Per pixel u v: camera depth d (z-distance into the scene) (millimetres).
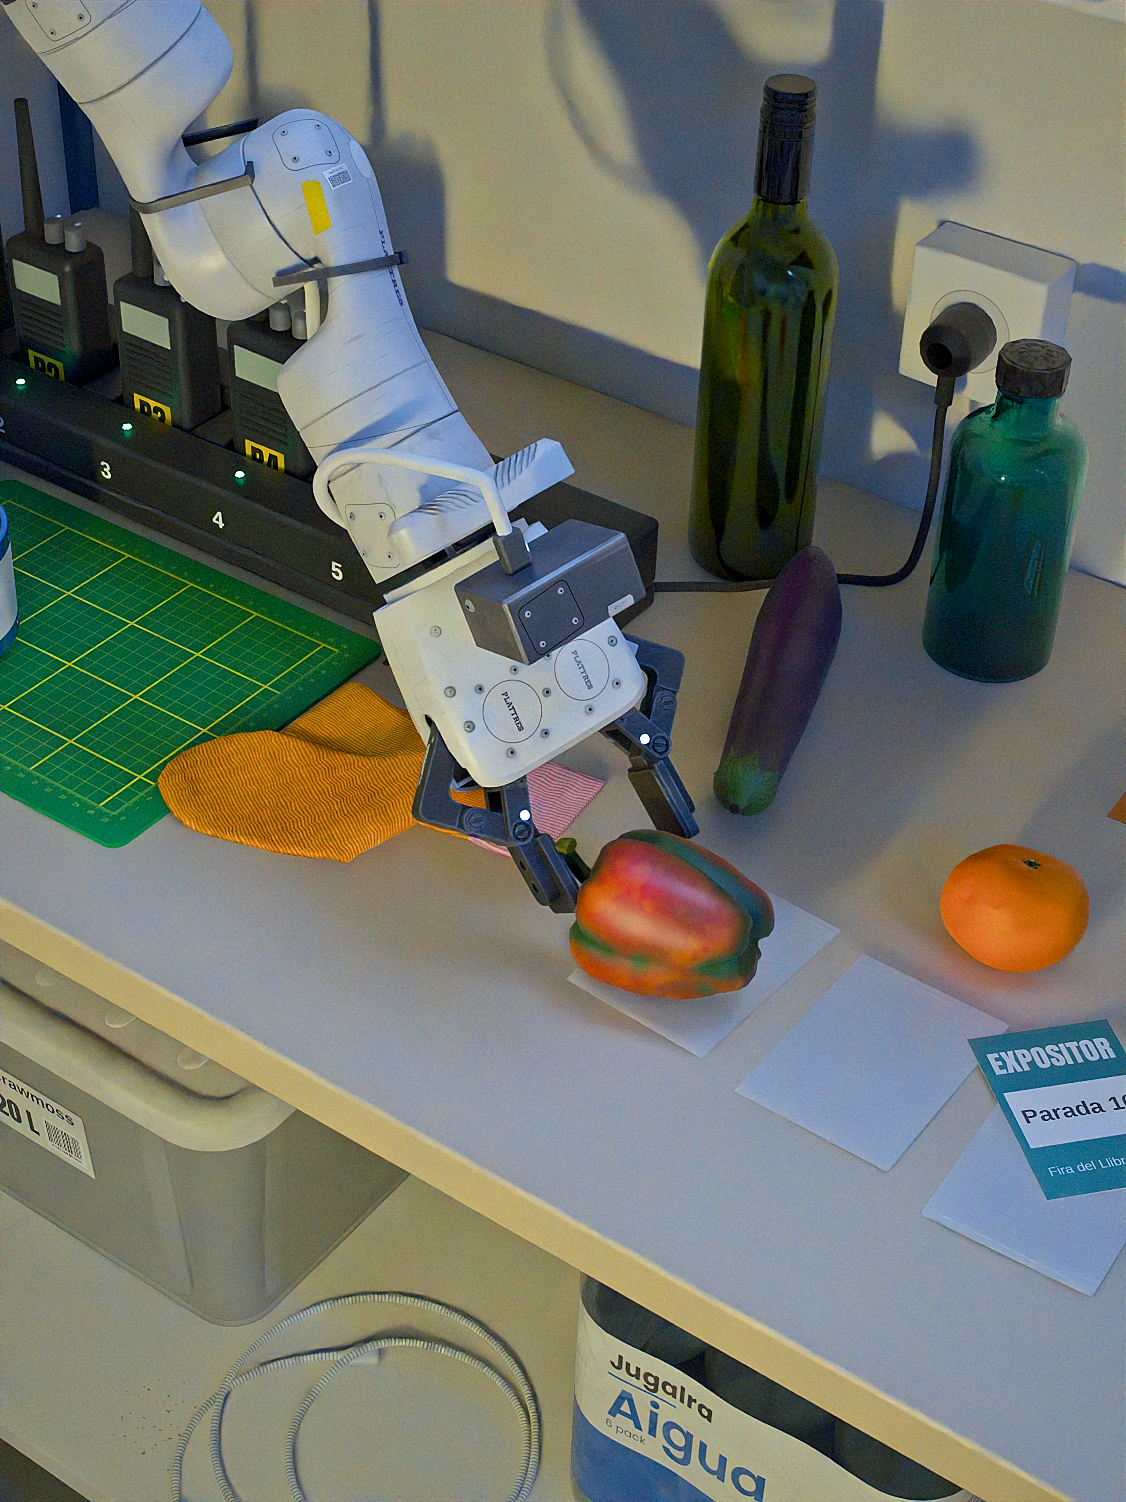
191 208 1051
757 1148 1045
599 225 1507
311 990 1116
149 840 1199
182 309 1381
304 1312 1677
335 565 1342
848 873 1194
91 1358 1647
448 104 1530
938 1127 1058
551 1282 1712
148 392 1431
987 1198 1025
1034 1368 954
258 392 1372
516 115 1502
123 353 1426
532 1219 1025
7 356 1491
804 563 1325
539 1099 1064
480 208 1559
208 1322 1675
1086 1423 934
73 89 1012
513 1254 1731
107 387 1461
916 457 1453
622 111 1452
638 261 1503
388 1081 1071
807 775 1256
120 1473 1574
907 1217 1016
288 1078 1085
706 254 1469
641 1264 995
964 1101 1071
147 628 1339
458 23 1492
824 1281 987
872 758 1269
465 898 1170
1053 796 1247
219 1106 1501
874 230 1388
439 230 1590
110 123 1018
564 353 1580
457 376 1585
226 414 1439
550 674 1086
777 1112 1062
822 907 1173
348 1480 1575
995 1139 1053
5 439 1467
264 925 1151
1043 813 1236
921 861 1202
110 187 1762
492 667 1075
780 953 1145
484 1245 1737
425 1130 1048
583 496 1357
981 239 1336
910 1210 1019
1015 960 1116
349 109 1583
